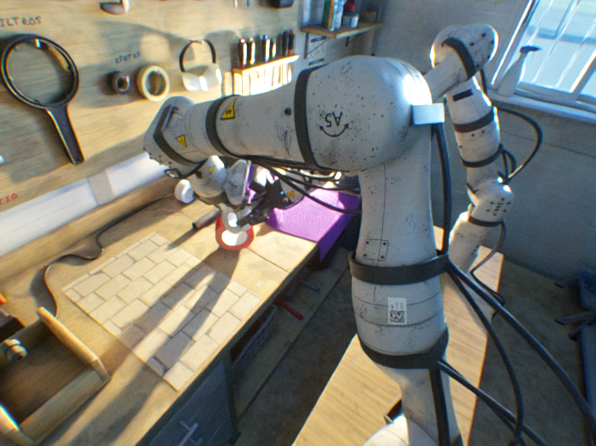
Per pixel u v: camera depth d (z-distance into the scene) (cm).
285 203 73.9
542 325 203.1
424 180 29.8
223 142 36.4
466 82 71.6
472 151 77.4
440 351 30.4
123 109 98.2
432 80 63.2
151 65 98.5
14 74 72.9
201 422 93.1
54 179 89.6
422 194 30.1
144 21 92.6
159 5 94.3
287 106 27.1
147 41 95.7
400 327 29.7
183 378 73.6
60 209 96.8
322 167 28.4
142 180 117.8
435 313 30.2
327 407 69.9
